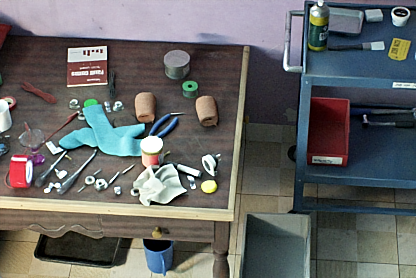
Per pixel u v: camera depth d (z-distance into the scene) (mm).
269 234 3766
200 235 3281
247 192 3929
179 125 3463
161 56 3727
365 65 3280
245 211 3859
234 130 3441
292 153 4009
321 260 3685
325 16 3229
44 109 3529
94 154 3359
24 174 3191
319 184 3954
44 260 3686
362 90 3887
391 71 3257
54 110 3525
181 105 3535
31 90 3589
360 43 3360
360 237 3760
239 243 3747
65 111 3521
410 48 3338
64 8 3726
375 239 3752
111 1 3683
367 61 3294
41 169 3322
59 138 3425
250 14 3669
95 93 3586
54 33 3818
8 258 3711
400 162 3623
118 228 3293
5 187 3266
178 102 3546
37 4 3724
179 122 3473
